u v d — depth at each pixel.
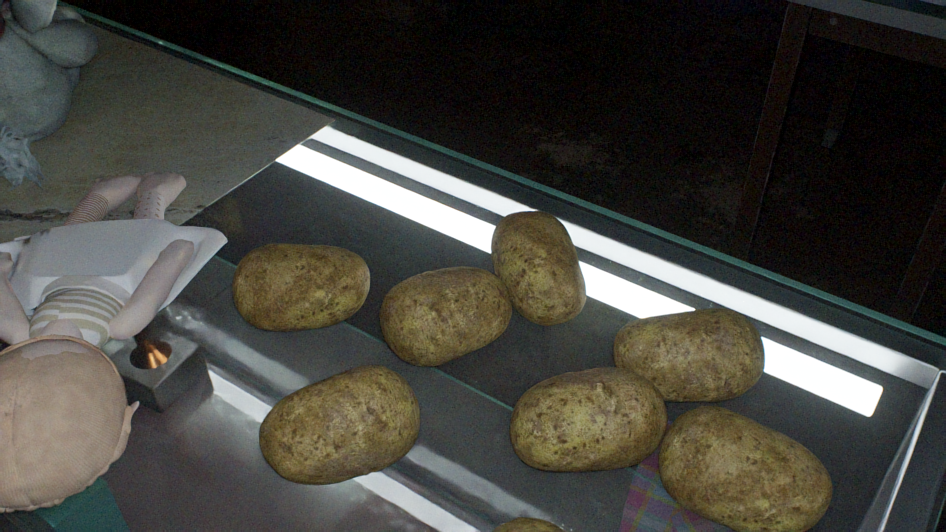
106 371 0.508
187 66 0.911
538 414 0.503
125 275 0.572
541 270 0.590
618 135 2.543
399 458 0.516
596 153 2.474
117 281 0.572
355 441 0.490
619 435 0.494
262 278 0.583
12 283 0.597
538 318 0.600
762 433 0.484
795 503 0.463
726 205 2.289
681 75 2.805
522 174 2.398
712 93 2.720
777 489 0.464
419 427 0.521
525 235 0.606
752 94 2.714
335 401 0.494
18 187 0.752
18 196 0.742
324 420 0.489
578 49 2.939
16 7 0.715
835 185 2.355
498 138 2.533
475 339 0.576
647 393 0.505
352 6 3.192
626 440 0.494
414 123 2.595
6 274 0.595
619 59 2.886
